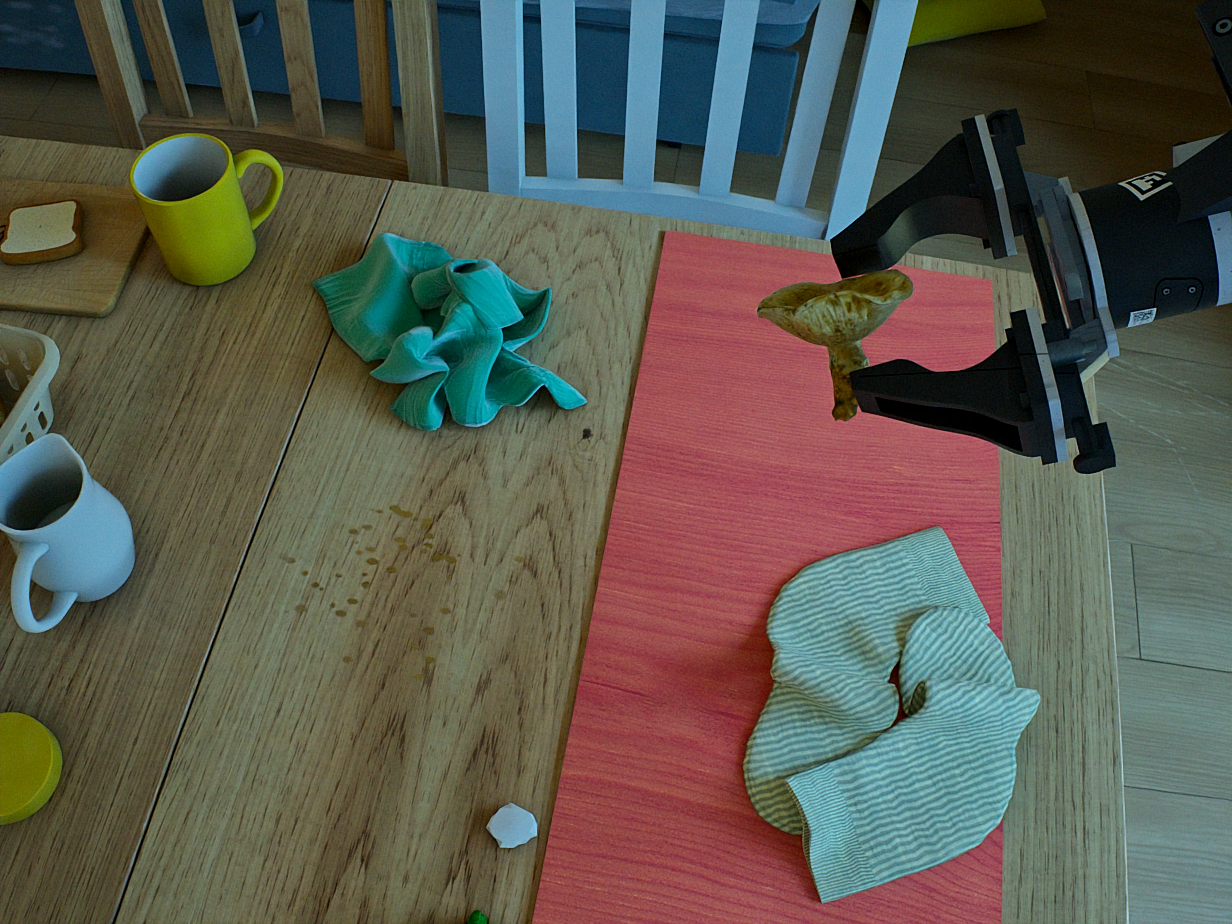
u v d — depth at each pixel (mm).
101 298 861
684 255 905
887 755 675
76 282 869
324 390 827
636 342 858
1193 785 1427
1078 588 750
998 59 2254
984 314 879
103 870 634
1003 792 665
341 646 717
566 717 694
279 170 864
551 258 903
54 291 864
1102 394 1782
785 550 759
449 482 786
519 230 919
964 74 2222
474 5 1810
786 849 649
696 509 775
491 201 937
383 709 694
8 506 679
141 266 891
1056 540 770
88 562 684
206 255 849
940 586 742
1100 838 656
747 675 709
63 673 700
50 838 642
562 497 781
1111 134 2138
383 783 669
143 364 837
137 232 900
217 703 693
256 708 692
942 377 415
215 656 710
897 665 714
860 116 1065
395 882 637
